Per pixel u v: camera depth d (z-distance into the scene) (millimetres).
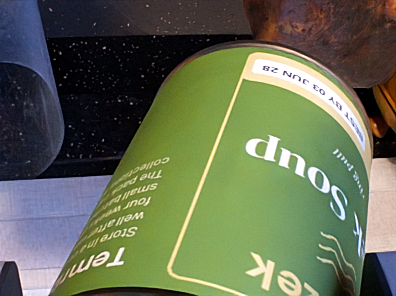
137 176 168
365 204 191
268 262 140
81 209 533
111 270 138
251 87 190
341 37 463
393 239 559
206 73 202
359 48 477
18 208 522
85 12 524
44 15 517
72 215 530
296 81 197
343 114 200
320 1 440
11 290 147
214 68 203
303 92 194
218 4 547
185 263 135
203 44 578
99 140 562
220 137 171
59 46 545
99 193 545
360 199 185
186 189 155
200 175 159
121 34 550
